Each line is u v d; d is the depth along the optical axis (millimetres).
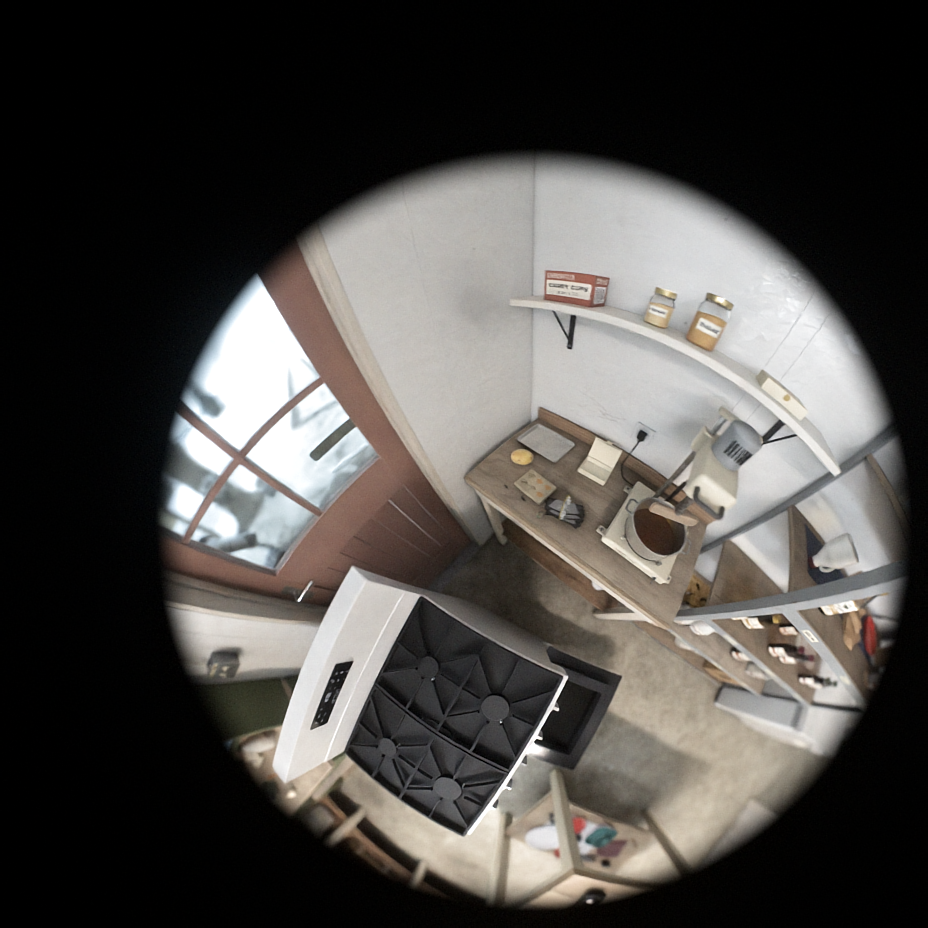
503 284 414
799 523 384
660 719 1077
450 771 381
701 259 176
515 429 1061
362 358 332
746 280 149
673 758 905
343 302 187
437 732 425
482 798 342
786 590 613
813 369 170
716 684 1082
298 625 485
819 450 196
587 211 189
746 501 584
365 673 426
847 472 212
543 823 607
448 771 381
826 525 337
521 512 802
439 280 293
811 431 214
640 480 885
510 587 1531
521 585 1539
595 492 848
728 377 272
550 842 514
